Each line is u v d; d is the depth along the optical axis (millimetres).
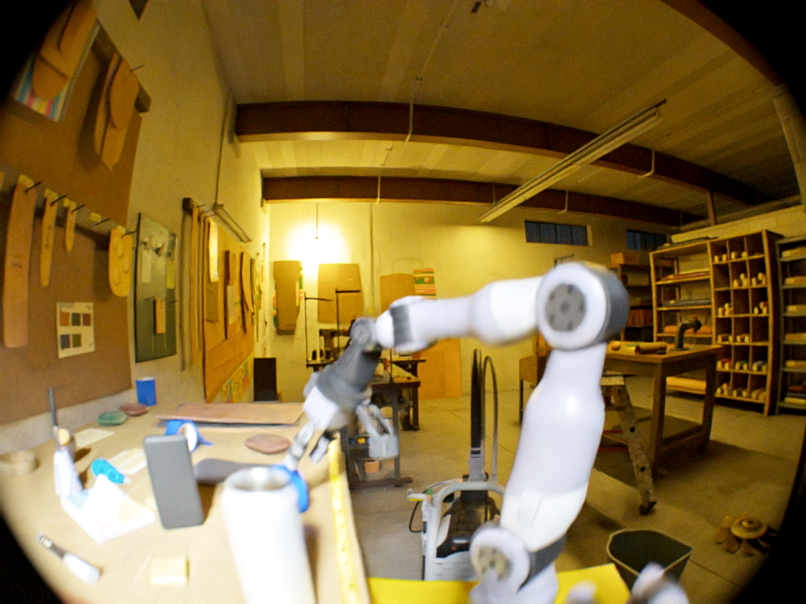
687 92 2372
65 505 385
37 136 605
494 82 2777
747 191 4231
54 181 729
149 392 1189
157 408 1172
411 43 2291
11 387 556
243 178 3522
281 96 2880
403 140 3265
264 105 2972
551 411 275
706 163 3760
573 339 265
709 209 3975
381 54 2414
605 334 257
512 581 282
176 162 1730
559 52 2258
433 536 1344
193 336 1951
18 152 541
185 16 1407
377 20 2023
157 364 1550
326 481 671
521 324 305
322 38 2171
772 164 3205
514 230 6240
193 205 1929
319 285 5649
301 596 276
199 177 2152
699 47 1736
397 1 1840
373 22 2042
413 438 3816
